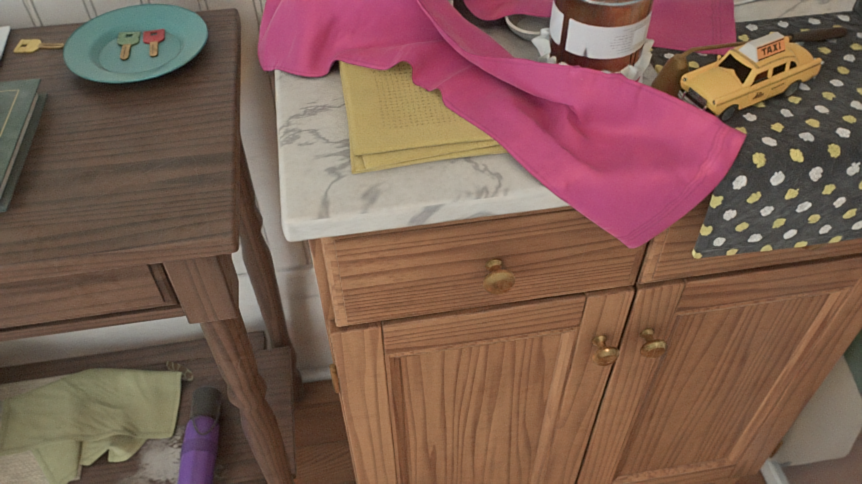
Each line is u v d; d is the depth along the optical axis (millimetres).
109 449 1137
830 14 742
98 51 795
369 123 621
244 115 1012
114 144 700
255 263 1107
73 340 1265
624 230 608
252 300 1266
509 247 652
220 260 678
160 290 696
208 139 704
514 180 589
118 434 1151
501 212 590
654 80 660
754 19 745
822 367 925
